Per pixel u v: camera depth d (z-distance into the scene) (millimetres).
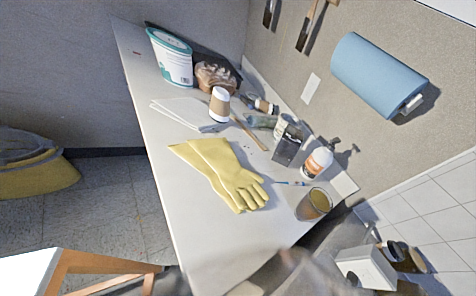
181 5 594
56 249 231
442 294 417
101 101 686
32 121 616
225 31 737
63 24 488
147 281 559
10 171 530
